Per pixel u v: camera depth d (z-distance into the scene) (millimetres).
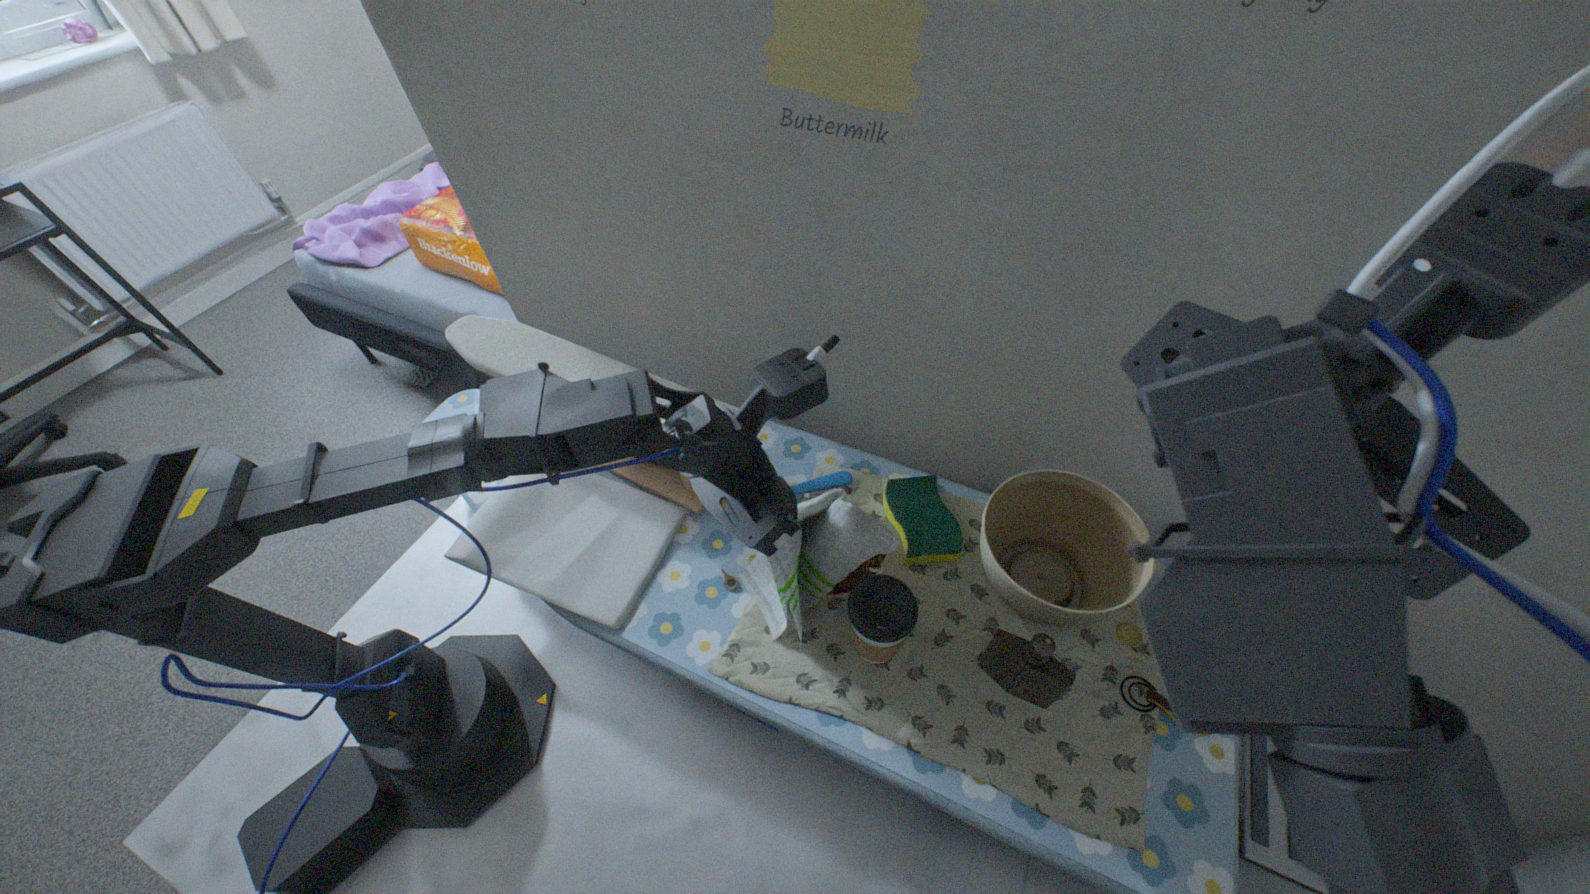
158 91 2176
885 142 539
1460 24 346
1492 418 488
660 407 447
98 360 2243
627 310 882
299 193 2674
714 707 698
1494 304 200
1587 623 156
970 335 650
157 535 357
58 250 1993
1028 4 424
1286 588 171
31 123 1939
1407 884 159
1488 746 764
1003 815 538
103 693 1500
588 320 944
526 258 896
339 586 1668
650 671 726
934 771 562
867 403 802
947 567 693
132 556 340
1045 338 613
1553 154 367
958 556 686
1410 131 387
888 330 695
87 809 1338
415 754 600
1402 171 403
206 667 1534
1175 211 479
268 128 2501
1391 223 425
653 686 715
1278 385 170
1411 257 213
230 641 440
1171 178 463
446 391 2143
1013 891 582
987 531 659
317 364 2254
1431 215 179
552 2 580
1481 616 628
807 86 532
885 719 590
